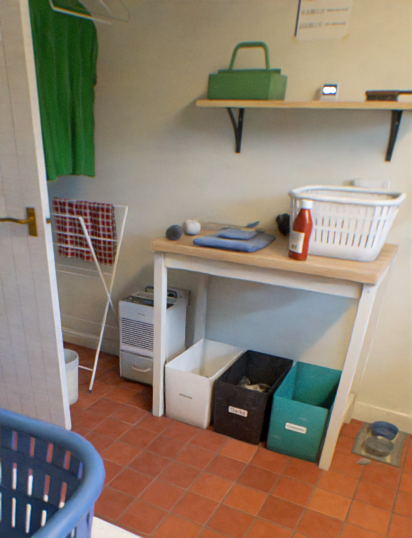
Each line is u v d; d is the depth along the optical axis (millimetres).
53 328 2097
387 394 2428
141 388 2808
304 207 1724
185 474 2144
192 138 2318
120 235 2571
